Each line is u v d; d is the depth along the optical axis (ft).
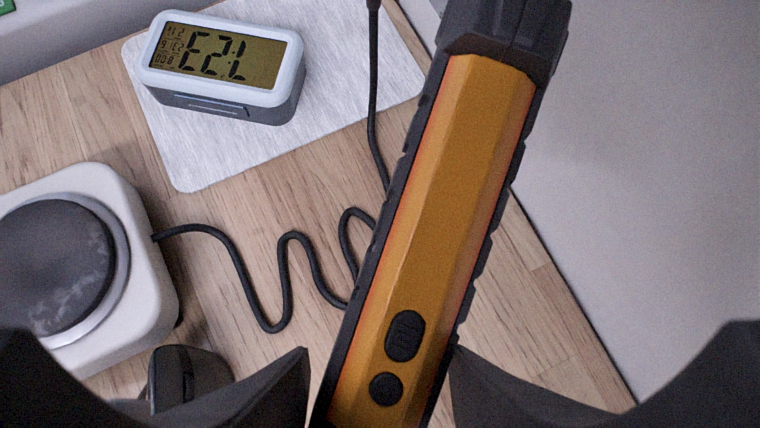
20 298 1.201
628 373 1.387
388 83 1.627
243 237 1.480
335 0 1.718
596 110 1.036
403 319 0.400
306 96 1.608
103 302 1.229
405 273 0.402
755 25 0.652
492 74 0.399
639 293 1.174
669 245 1.003
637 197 1.033
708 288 0.950
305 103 1.600
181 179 1.518
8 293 1.204
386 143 1.577
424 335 0.404
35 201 1.275
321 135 1.569
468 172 0.401
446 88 0.408
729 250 0.862
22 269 1.222
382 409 0.404
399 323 0.400
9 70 1.665
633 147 0.980
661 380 1.243
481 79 0.399
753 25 0.655
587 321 1.432
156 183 1.524
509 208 1.523
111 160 1.543
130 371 1.364
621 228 1.131
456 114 0.399
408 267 0.402
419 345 0.406
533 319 1.428
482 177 0.401
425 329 0.404
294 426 0.402
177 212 1.499
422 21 1.662
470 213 0.402
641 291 1.163
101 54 1.652
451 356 0.426
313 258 1.445
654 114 0.891
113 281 1.245
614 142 1.026
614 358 1.427
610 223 1.163
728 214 0.831
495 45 0.381
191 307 1.418
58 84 1.616
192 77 1.457
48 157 1.542
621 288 1.237
